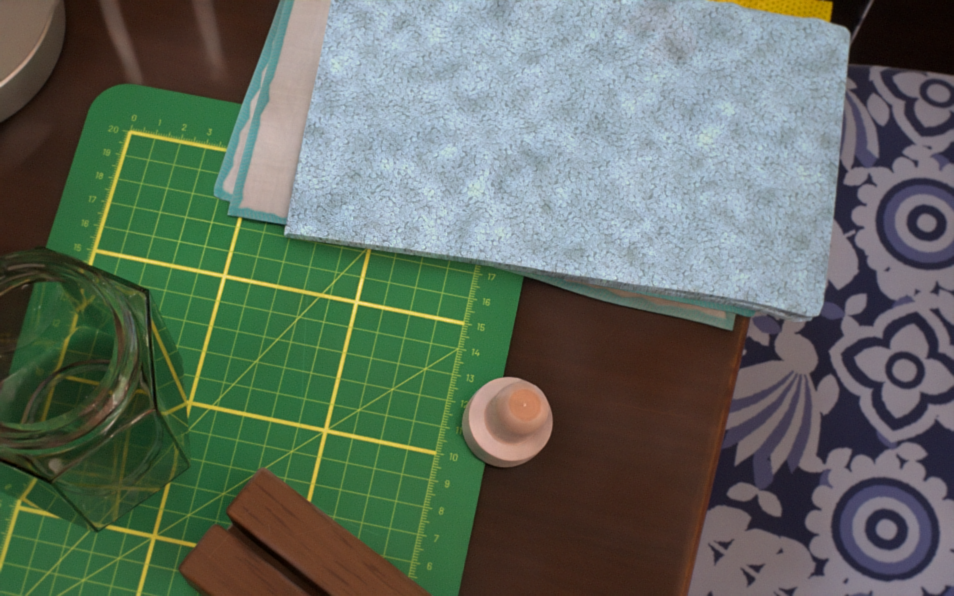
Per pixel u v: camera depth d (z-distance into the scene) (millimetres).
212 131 629
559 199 605
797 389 817
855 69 889
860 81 884
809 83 624
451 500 578
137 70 641
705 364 597
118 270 610
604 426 590
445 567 570
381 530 575
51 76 641
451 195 605
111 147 627
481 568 573
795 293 601
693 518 578
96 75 641
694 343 600
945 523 793
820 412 813
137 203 619
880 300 835
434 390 592
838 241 846
